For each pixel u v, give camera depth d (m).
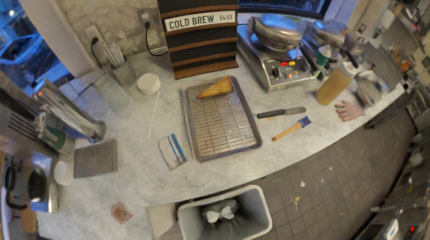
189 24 0.463
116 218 0.351
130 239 0.324
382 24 0.512
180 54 0.554
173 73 0.628
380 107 0.561
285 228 1.026
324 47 0.460
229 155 0.434
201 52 0.572
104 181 0.407
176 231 1.043
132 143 0.476
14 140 0.199
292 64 0.551
